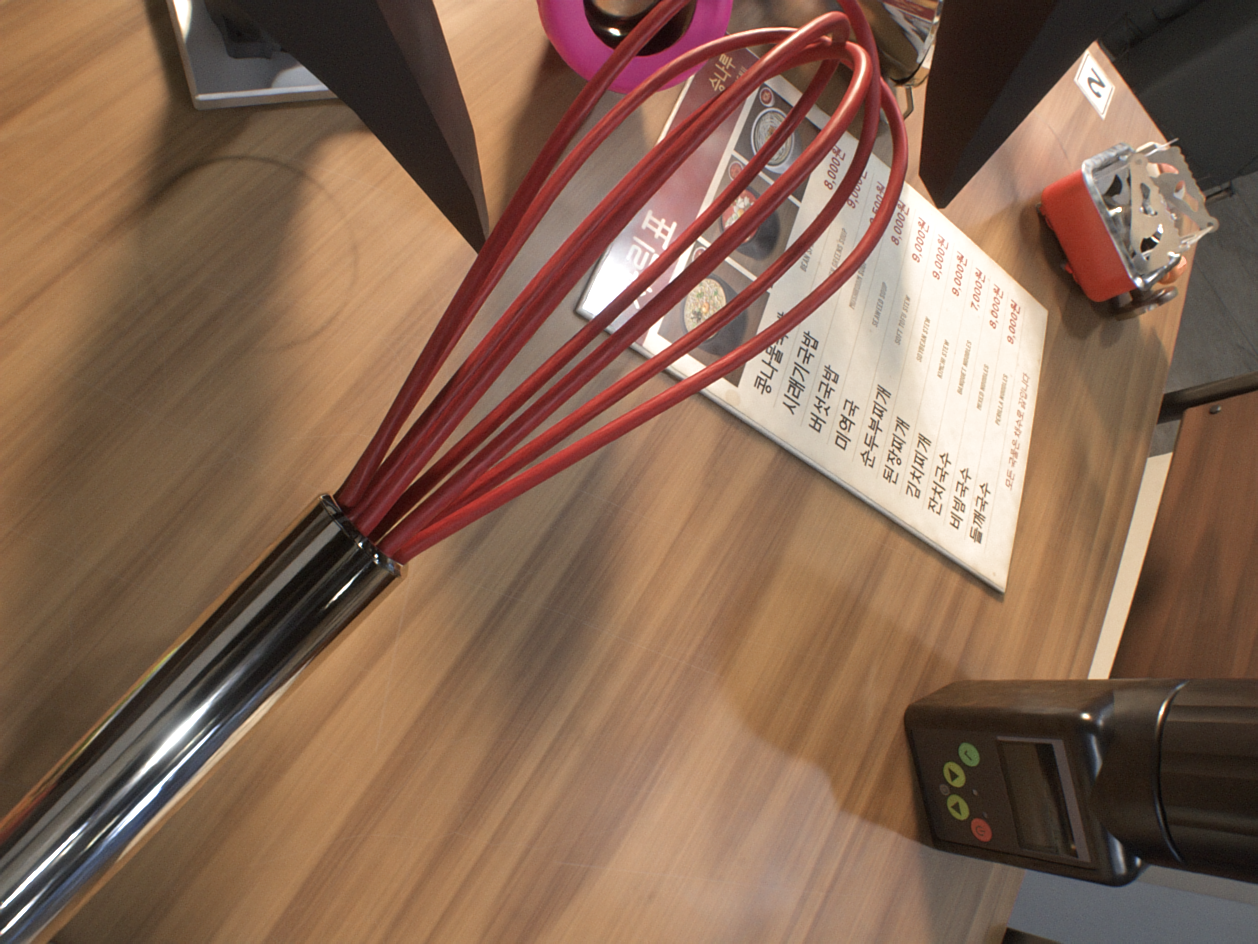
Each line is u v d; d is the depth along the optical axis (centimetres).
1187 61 177.5
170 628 25.9
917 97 52.7
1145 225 51.8
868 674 39.9
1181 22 182.9
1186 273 67.7
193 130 29.6
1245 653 50.8
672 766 33.7
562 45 29.7
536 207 13.7
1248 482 60.7
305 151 31.7
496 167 35.8
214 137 30.0
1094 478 53.3
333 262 31.3
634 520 35.4
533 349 34.8
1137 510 129.2
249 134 30.7
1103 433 55.1
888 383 44.5
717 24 29.5
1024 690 37.4
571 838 31.0
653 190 11.4
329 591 11.7
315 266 30.9
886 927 37.2
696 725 34.7
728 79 43.7
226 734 11.6
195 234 28.9
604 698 32.9
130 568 25.7
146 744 11.2
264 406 29.0
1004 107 12.0
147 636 25.5
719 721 35.3
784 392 40.6
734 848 34.3
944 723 38.1
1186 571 59.4
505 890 29.3
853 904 36.6
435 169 11.9
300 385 29.8
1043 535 49.2
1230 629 52.9
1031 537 48.5
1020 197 56.3
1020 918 113.9
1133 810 30.2
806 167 11.5
